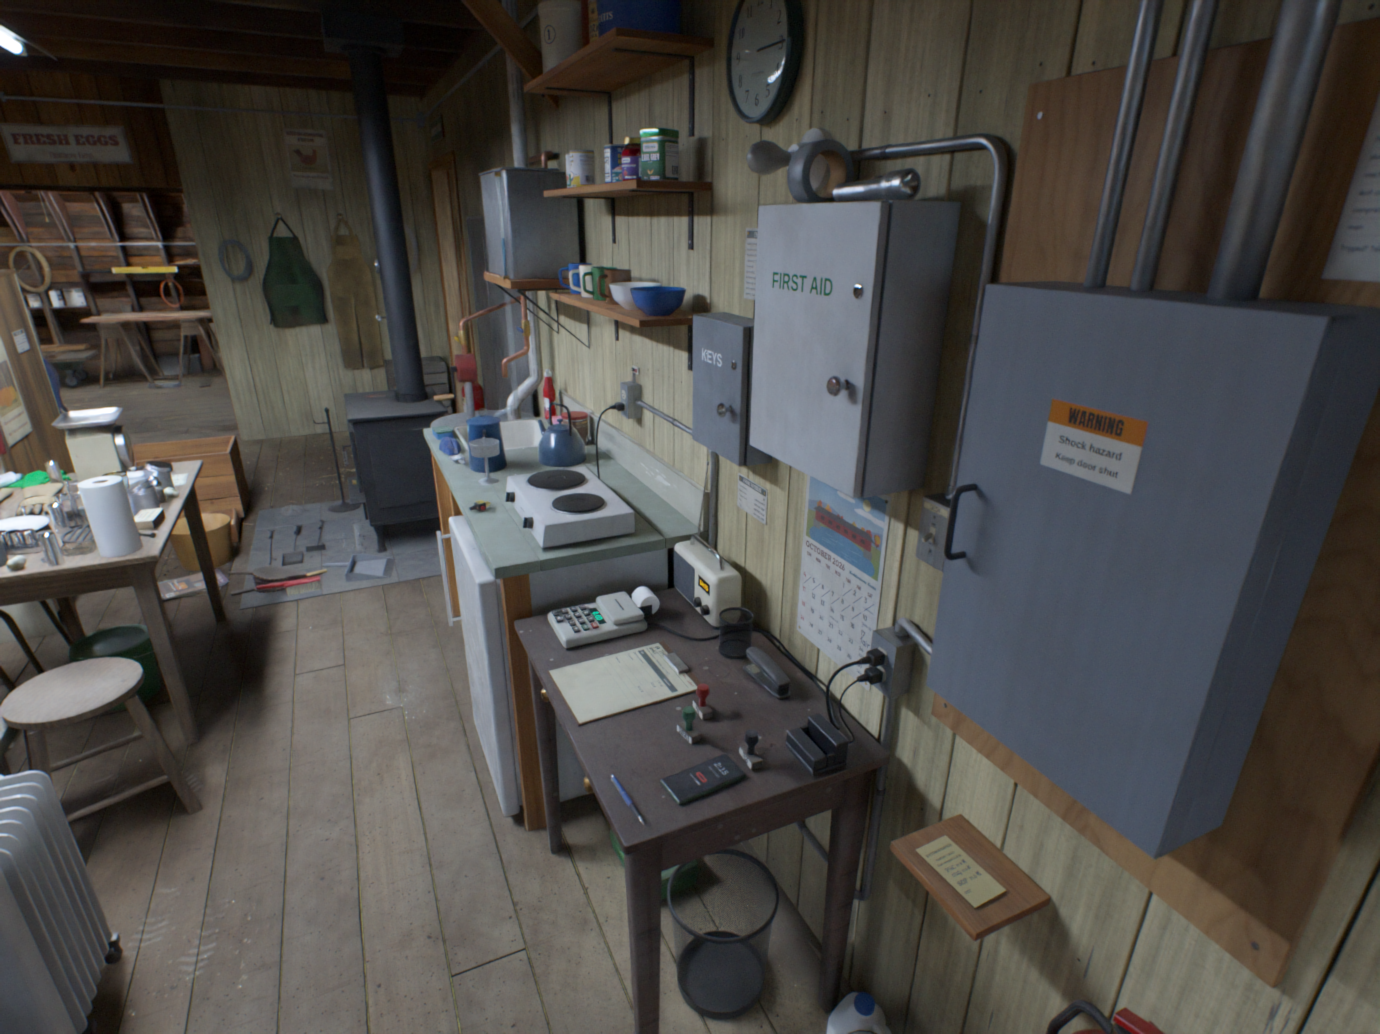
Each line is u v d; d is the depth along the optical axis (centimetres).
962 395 116.5
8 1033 144.6
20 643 276.2
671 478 230.3
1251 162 70.5
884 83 124.0
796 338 132.4
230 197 565.3
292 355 619.2
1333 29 65.6
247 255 579.2
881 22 122.4
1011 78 101.9
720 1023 173.2
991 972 134.2
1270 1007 89.5
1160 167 79.0
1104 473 82.5
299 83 533.6
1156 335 75.0
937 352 121.0
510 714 215.9
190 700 288.0
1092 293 80.7
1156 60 82.8
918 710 141.6
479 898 204.7
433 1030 171.4
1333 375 65.0
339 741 265.9
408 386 412.2
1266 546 70.4
